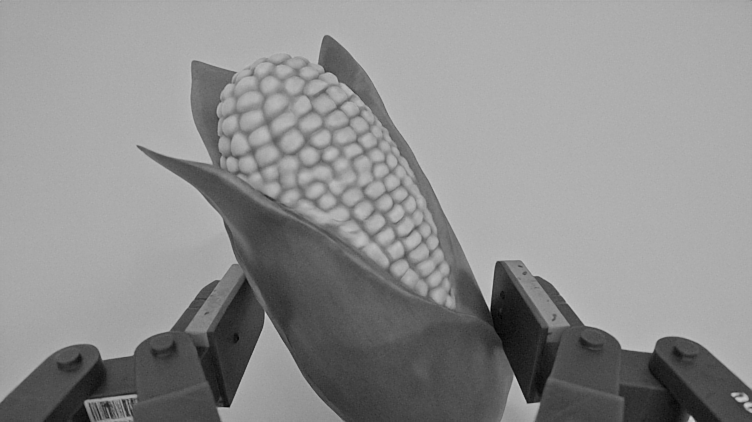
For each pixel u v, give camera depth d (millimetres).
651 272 207
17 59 382
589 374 68
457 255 104
